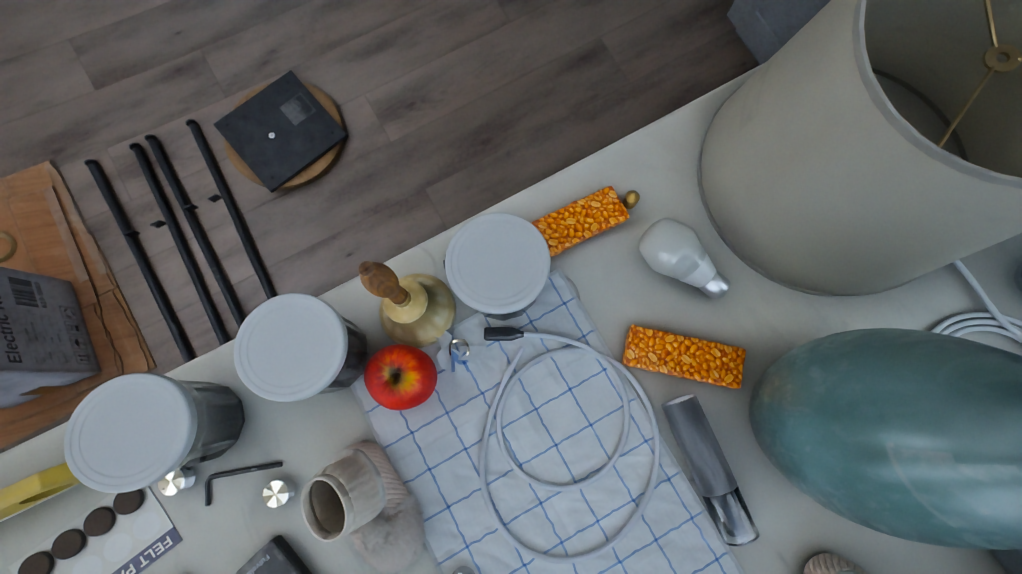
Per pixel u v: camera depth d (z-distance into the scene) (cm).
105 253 127.8
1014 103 45.7
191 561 44.5
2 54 138.9
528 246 40.5
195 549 44.7
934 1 44.0
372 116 135.1
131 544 44.8
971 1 43.1
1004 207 32.0
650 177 51.5
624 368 46.8
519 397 46.9
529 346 47.9
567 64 137.7
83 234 128.0
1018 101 45.4
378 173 131.7
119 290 125.4
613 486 45.2
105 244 128.3
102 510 45.0
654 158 51.9
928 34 47.1
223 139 134.0
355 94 136.5
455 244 40.7
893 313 48.3
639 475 45.4
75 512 45.5
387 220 129.0
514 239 40.6
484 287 39.8
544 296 48.9
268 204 130.2
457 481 45.5
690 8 140.7
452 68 137.8
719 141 47.8
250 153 128.8
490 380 47.3
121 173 132.2
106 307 124.0
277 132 130.0
